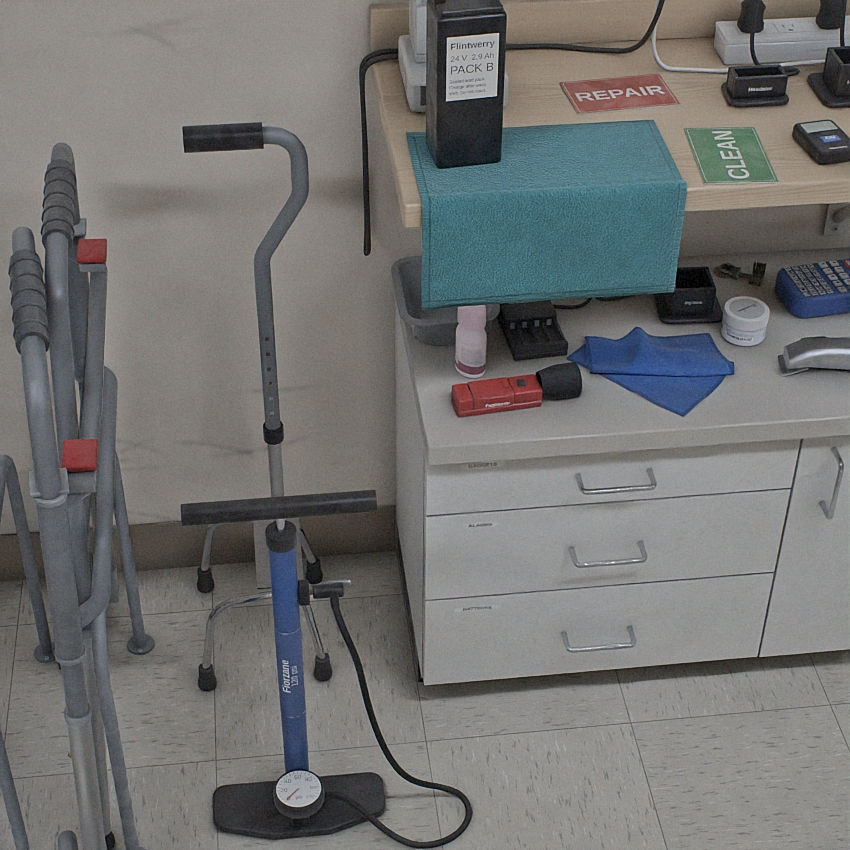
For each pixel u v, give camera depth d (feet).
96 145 6.888
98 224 7.133
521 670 7.528
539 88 6.465
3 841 7.101
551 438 6.541
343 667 7.932
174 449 7.991
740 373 6.895
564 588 7.216
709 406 6.711
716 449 6.796
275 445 7.339
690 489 6.924
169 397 7.784
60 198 5.994
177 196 7.092
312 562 8.303
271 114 6.896
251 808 7.195
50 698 7.761
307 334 7.648
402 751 7.516
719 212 7.494
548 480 6.791
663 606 7.369
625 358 6.938
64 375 5.792
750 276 7.463
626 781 7.385
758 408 6.702
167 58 6.676
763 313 7.001
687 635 7.514
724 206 5.907
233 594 8.330
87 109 6.777
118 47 6.619
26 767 7.428
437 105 5.754
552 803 7.284
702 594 7.350
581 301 7.322
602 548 7.085
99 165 6.950
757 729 7.635
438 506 6.808
